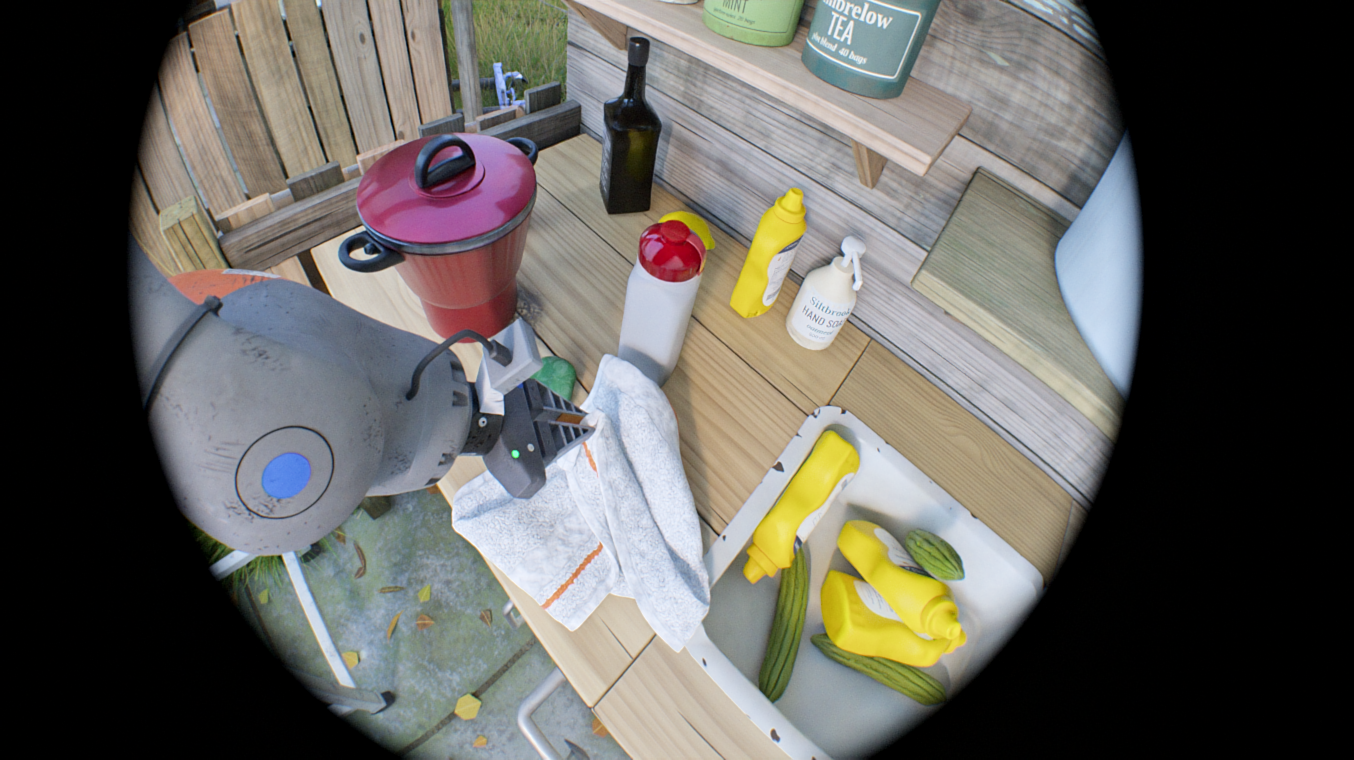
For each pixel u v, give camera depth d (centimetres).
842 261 57.5
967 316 31.6
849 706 43.8
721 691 36.0
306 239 67.3
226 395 15.7
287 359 18.0
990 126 45.1
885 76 40.1
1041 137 41.6
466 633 102.5
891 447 54.2
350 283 62.5
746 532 45.9
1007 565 44.5
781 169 67.6
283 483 17.4
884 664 44.5
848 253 55.1
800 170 65.4
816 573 54.3
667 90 77.7
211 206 118.0
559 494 45.1
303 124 128.2
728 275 72.6
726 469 50.7
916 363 63.4
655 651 37.8
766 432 54.4
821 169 62.9
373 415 21.5
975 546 47.1
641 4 53.5
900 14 36.4
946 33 44.7
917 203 54.8
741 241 79.0
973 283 32.6
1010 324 29.9
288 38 114.5
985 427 57.5
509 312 59.6
